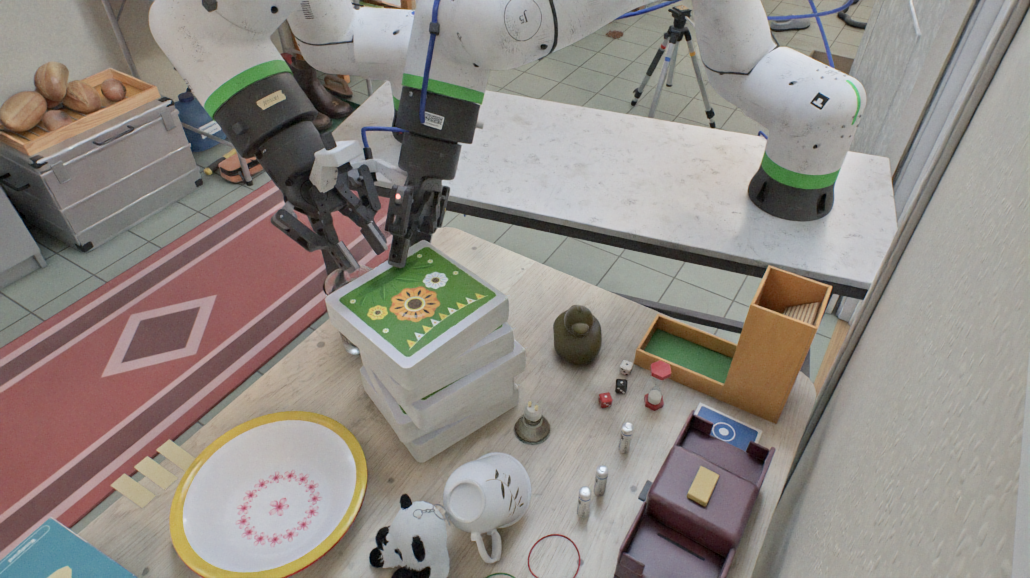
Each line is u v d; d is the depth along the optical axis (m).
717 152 1.421
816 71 1.145
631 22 3.814
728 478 0.761
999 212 0.395
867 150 1.937
